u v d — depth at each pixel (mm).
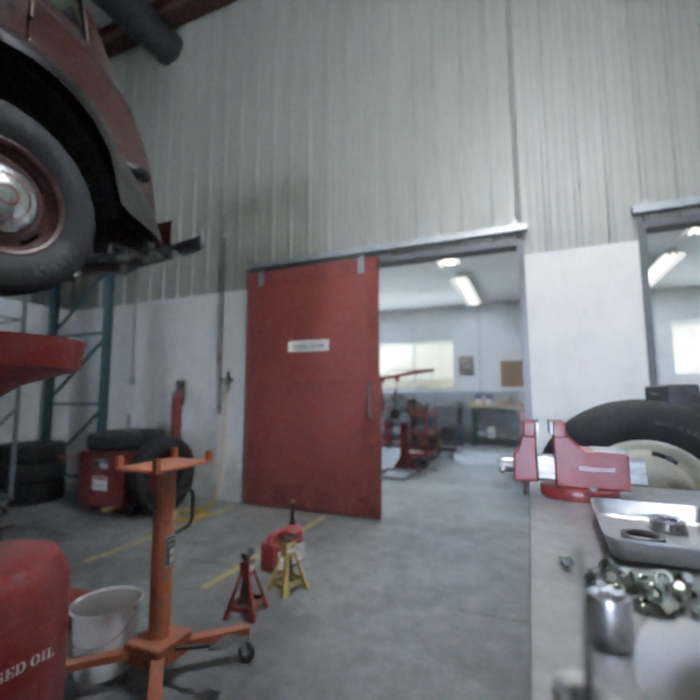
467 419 10012
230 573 2662
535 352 3455
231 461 4543
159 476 1703
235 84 5067
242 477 4468
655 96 3313
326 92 4516
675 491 1038
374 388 3911
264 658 1800
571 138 3513
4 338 963
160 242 2359
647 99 3331
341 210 4329
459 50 3971
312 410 4151
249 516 3923
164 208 5319
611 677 357
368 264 4053
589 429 1532
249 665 1754
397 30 4269
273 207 4657
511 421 9626
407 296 9317
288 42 4808
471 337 10153
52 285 1687
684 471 1458
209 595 2372
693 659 297
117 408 5302
